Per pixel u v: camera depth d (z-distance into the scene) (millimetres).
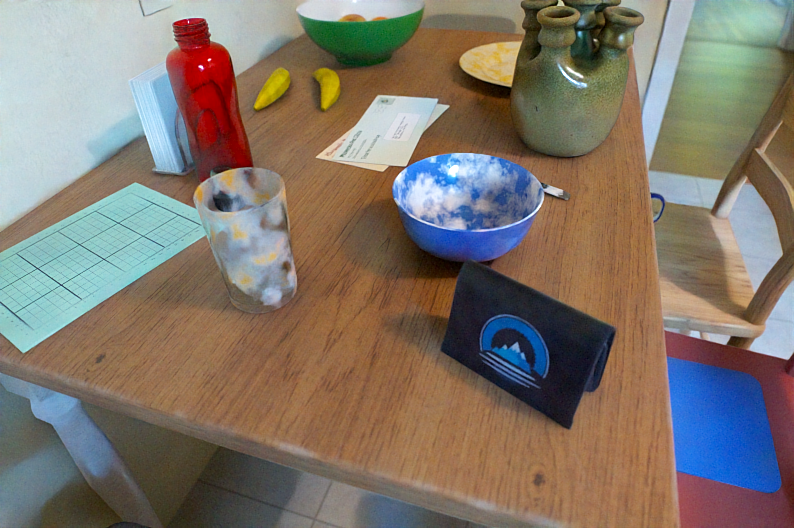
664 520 329
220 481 1153
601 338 348
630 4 1783
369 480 367
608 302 488
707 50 3427
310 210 624
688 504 633
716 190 2044
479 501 345
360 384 422
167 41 845
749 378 775
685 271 978
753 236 1802
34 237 594
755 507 625
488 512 344
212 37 951
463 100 876
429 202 588
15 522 715
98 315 493
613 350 442
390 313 485
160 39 830
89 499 849
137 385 426
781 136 2409
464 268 409
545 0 654
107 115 758
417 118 819
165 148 681
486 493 348
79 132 717
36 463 737
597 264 532
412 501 366
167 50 849
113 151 782
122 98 779
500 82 885
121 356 451
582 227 583
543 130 679
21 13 605
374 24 917
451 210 591
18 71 616
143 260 554
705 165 2202
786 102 937
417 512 1089
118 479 781
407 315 482
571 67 629
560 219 596
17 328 478
